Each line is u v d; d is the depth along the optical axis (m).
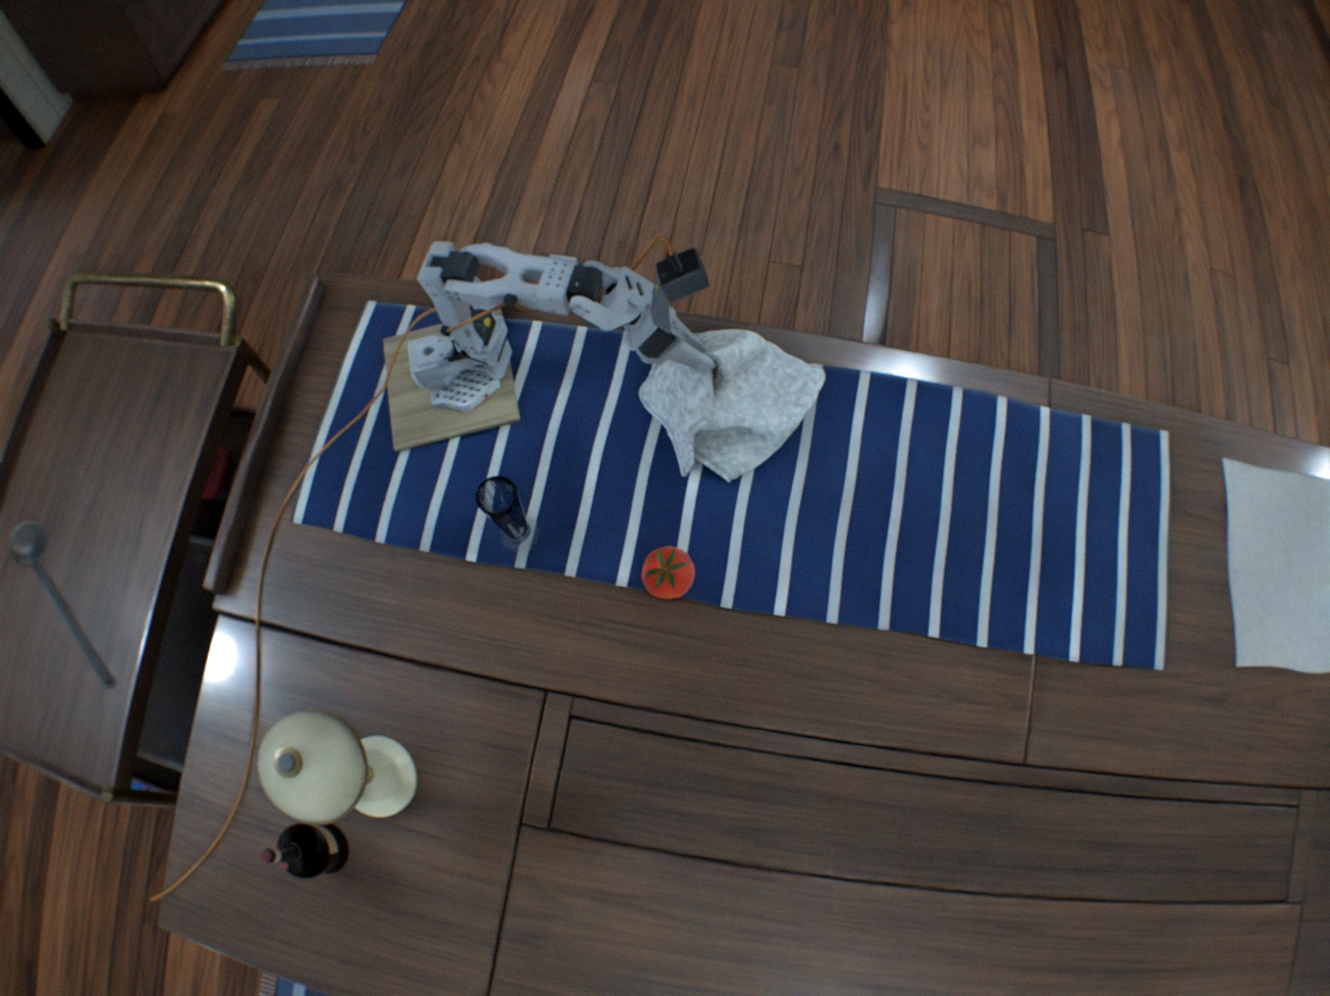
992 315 2.140
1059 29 2.505
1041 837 0.930
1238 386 2.076
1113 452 1.073
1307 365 2.097
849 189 2.266
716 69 2.418
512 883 0.929
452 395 1.082
